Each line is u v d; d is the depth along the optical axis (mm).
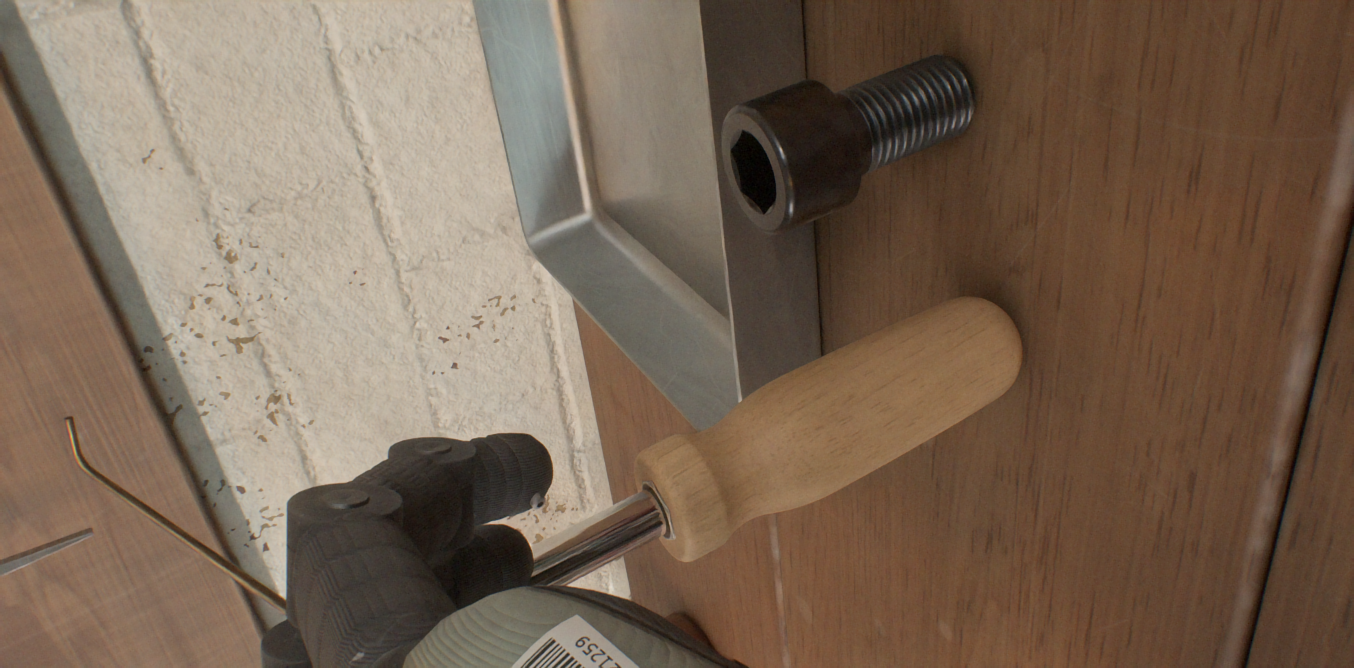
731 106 315
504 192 599
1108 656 306
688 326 458
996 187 277
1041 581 321
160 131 499
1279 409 225
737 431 260
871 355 272
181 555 571
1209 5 205
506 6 475
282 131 526
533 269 629
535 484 187
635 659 98
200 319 545
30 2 453
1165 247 236
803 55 328
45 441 511
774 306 359
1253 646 256
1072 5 234
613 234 519
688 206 438
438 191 579
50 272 481
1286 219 207
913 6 280
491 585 193
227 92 506
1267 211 210
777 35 316
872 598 427
